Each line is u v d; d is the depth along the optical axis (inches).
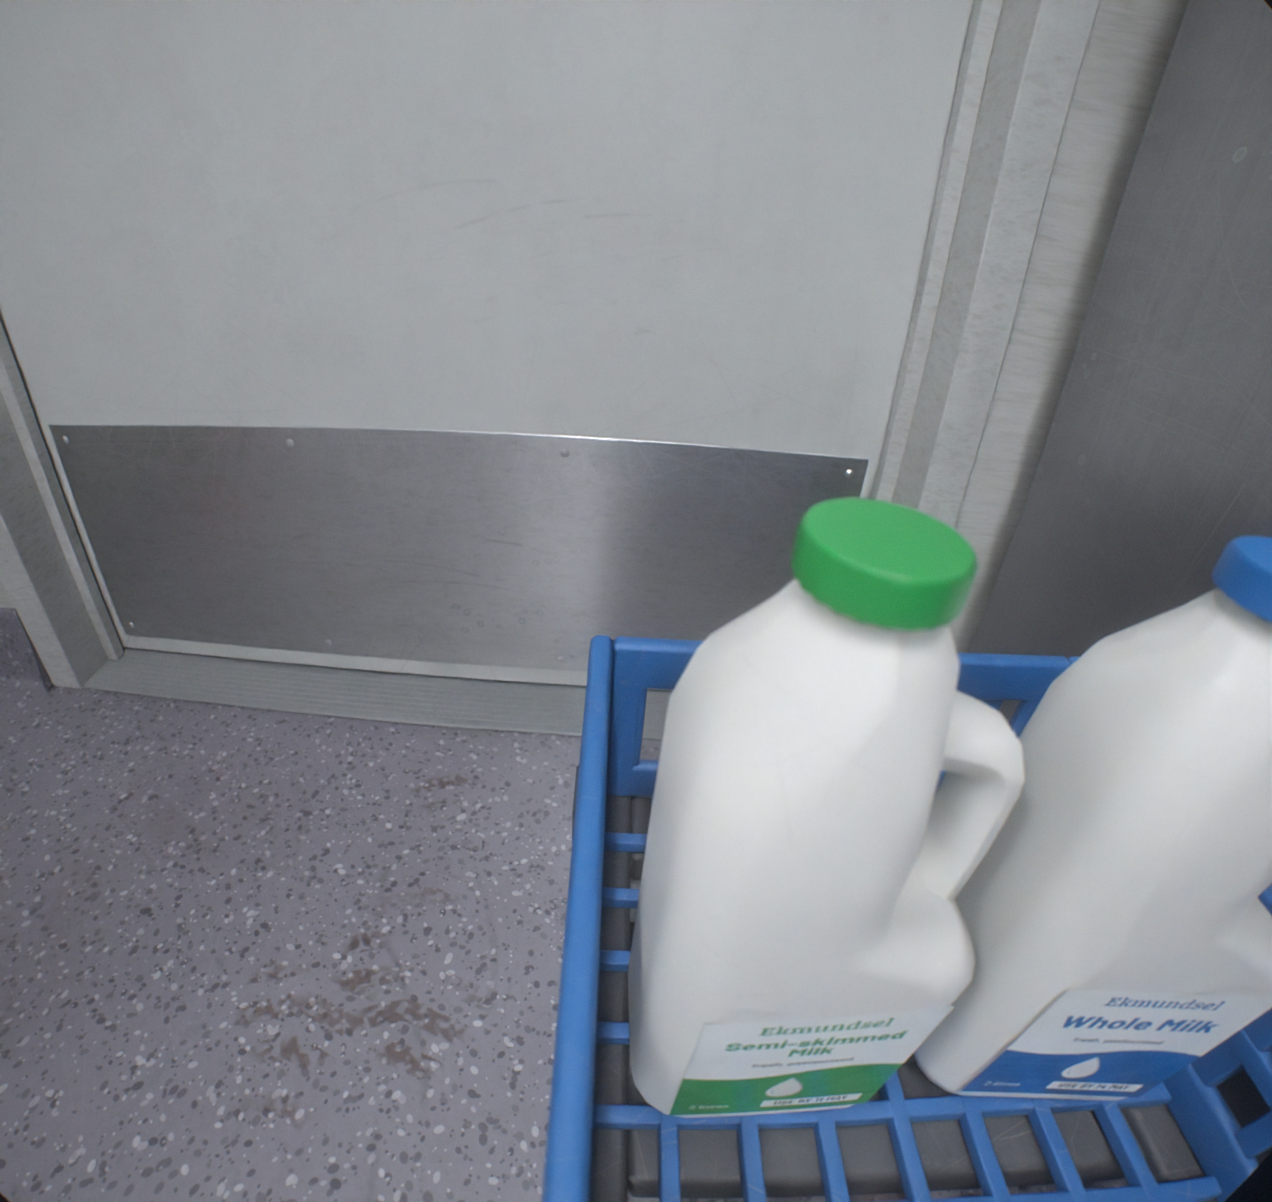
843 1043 7.56
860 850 5.63
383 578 24.45
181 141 16.54
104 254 18.14
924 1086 10.24
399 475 22.25
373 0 14.87
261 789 21.44
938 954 7.05
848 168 17.01
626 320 19.55
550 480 22.31
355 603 25.07
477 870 19.65
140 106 16.01
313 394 20.77
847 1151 9.37
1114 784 6.56
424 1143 12.91
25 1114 12.33
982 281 16.11
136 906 16.99
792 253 18.37
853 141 16.62
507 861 20.03
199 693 24.96
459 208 17.82
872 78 15.71
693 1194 9.26
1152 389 13.12
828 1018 7.07
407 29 15.26
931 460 18.94
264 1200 11.64
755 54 15.54
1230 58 10.80
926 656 5.41
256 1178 11.95
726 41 15.40
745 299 19.14
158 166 16.87
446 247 18.41
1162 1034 7.79
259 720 24.31
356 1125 13.06
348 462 22.00
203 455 21.82
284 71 15.70
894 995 6.87
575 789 15.63
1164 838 6.06
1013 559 18.85
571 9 15.05
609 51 15.60
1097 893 6.72
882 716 5.36
